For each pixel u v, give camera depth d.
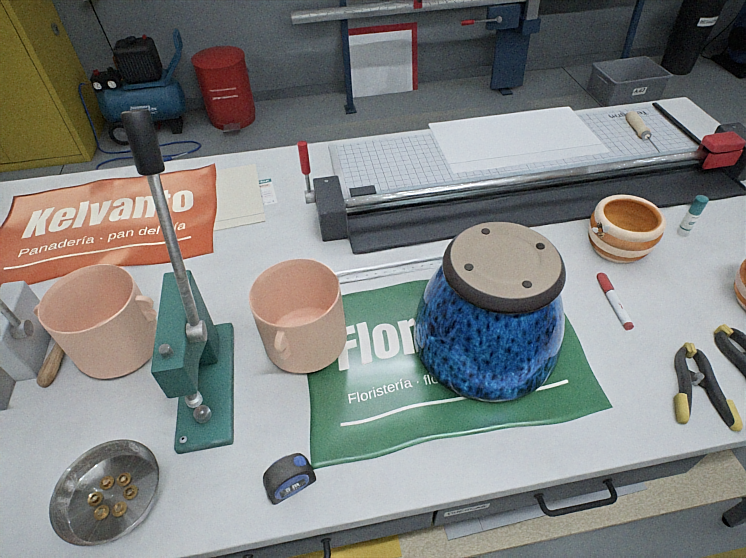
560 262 0.741
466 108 3.255
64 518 0.711
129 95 2.876
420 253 1.082
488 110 3.231
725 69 3.530
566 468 0.760
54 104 2.672
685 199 1.177
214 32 3.024
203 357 0.860
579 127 1.366
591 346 0.909
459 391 0.823
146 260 1.085
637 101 3.209
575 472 0.756
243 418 0.829
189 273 0.782
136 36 2.961
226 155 1.356
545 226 1.131
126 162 2.931
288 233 1.136
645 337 0.919
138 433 0.816
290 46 3.166
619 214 1.085
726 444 0.781
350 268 1.057
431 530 1.372
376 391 0.856
